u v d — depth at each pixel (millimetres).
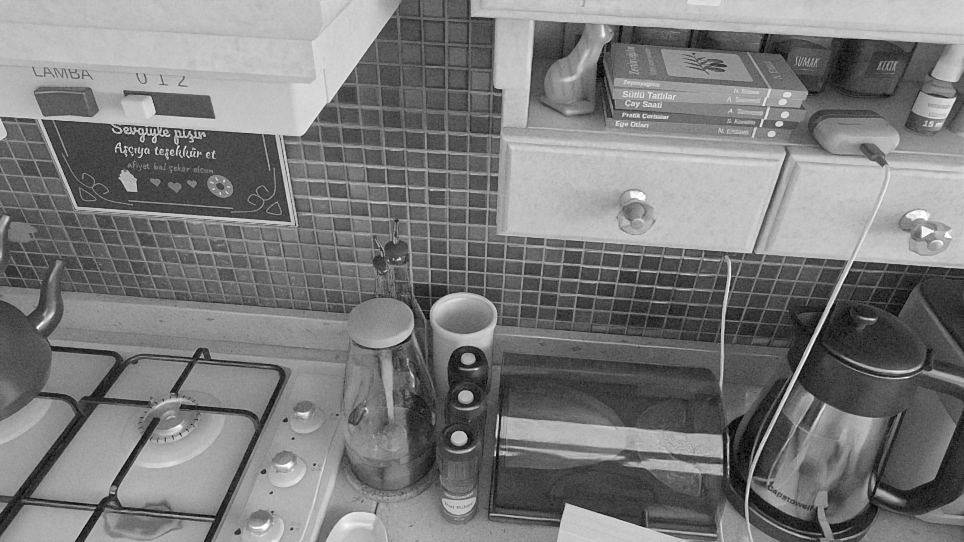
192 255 877
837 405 628
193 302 923
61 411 829
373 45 681
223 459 779
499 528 722
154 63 230
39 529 700
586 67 536
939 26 312
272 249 859
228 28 215
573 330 901
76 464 766
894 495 705
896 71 582
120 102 261
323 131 747
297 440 792
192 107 259
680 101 513
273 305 920
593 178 530
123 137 767
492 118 720
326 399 846
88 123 760
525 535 716
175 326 935
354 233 832
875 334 627
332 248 849
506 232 571
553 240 812
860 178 510
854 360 606
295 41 221
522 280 855
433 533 715
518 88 387
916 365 603
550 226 562
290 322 910
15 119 771
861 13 312
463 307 849
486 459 795
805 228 542
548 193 542
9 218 751
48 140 779
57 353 911
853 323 638
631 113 522
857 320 625
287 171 777
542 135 521
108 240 873
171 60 228
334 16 228
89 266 905
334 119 737
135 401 792
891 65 579
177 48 226
